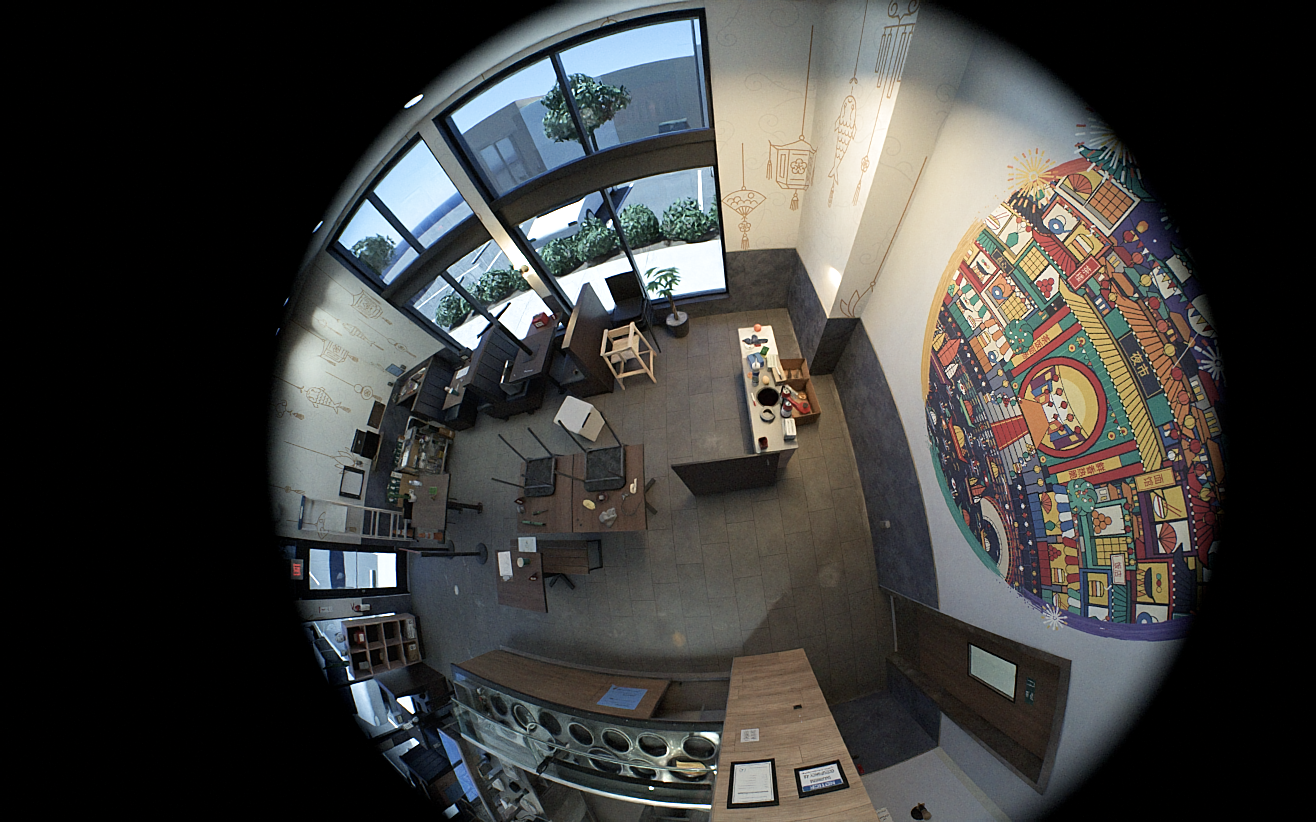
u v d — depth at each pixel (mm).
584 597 2373
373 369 1806
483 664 1508
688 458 2893
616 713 1371
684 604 2389
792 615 2342
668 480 2816
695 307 3365
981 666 1324
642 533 2630
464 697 1071
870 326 2070
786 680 1667
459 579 2291
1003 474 944
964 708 962
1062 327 517
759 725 1142
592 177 1417
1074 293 420
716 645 2242
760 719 1204
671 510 2711
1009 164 398
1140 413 269
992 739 584
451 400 2424
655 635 2266
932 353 1376
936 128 569
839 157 1134
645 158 1398
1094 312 366
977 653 1522
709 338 3426
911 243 1236
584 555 2127
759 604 2389
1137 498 279
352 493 1359
